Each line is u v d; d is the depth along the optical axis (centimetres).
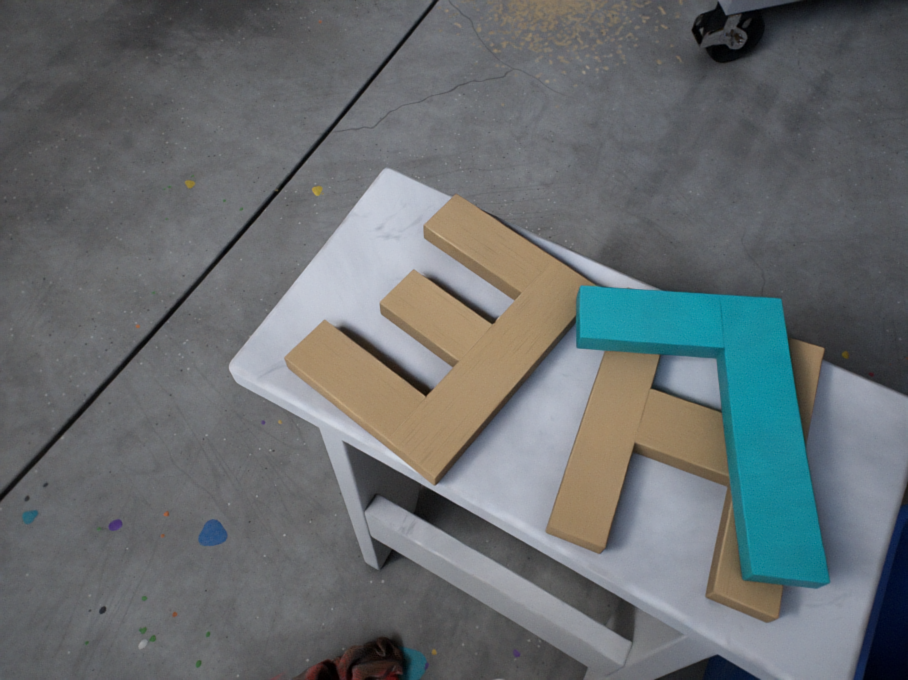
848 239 96.4
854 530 34.5
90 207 96.4
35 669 72.1
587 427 35.2
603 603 75.3
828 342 89.5
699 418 35.5
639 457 35.8
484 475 35.2
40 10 111.8
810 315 91.2
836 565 33.8
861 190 100.0
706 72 109.6
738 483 33.0
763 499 32.6
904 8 115.2
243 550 77.0
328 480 80.5
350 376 36.2
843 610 32.9
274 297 91.0
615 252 95.0
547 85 108.2
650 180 100.5
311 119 104.3
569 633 54.8
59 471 80.6
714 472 34.5
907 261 94.9
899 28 113.4
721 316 36.7
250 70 108.2
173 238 94.6
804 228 97.1
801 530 32.0
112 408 83.9
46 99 104.3
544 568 76.7
